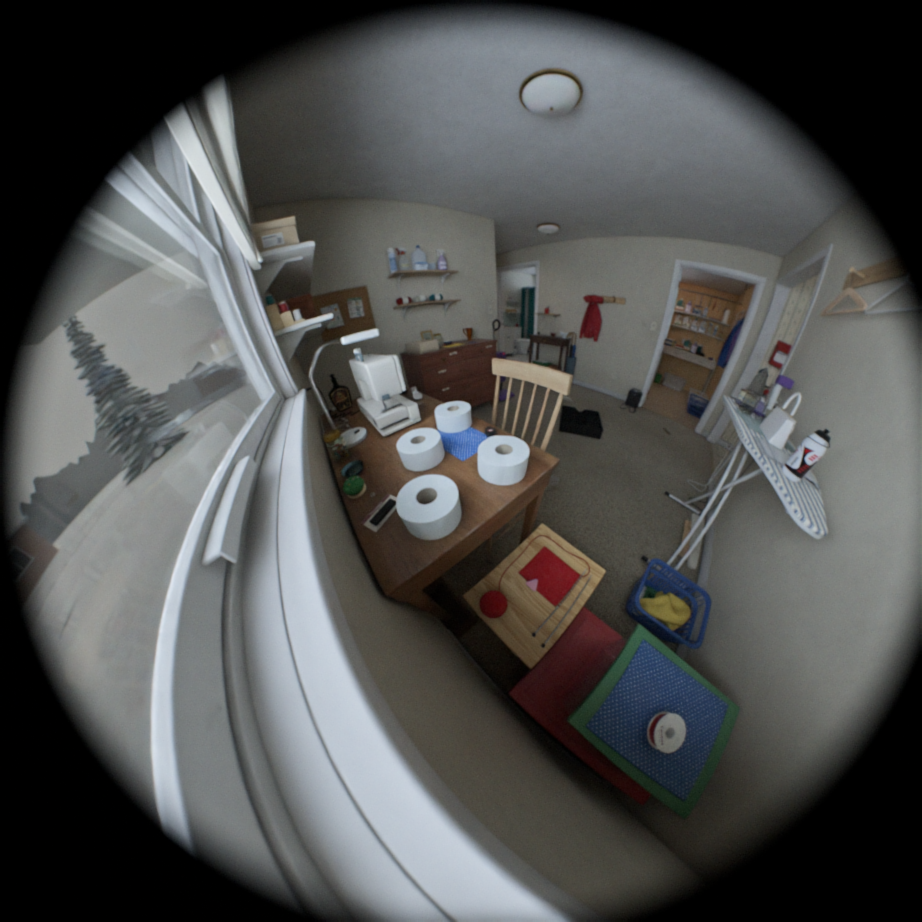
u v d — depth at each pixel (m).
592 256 1.780
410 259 1.309
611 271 1.754
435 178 0.694
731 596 0.485
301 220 0.619
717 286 1.639
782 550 0.326
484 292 1.972
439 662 0.345
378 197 0.787
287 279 0.542
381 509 0.482
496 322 2.333
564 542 0.710
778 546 0.354
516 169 0.620
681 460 1.605
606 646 0.498
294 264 0.445
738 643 0.310
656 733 0.162
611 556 1.037
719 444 1.778
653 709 0.211
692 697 0.195
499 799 0.071
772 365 0.896
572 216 1.190
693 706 0.180
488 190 0.885
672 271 1.242
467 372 2.004
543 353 3.359
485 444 0.554
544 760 0.223
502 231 1.730
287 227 0.287
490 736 0.196
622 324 2.101
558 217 1.258
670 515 1.172
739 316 1.473
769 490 0.521
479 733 0.184
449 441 0.698
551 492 1.449
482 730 0.199
